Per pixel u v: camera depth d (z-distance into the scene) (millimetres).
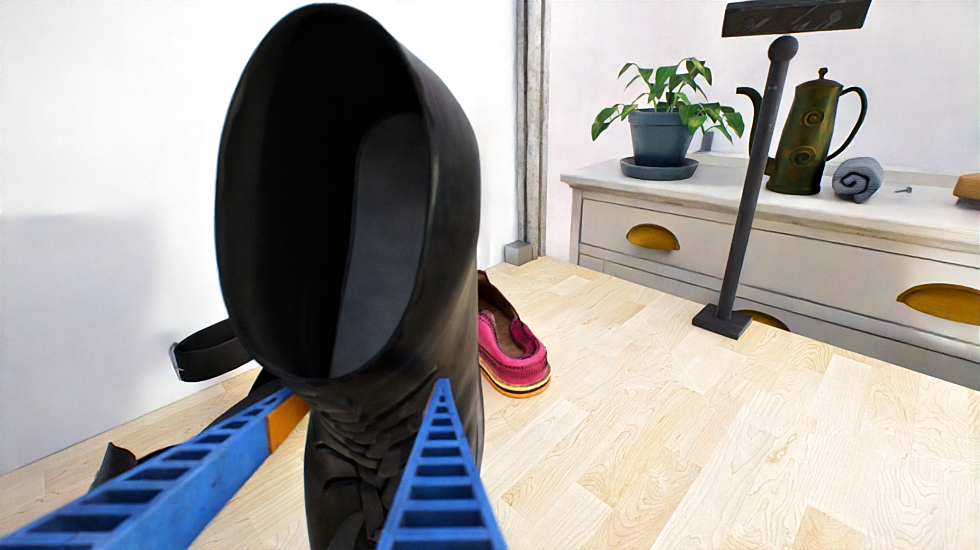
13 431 386
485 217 747
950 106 667
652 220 775
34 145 348
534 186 757
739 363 509
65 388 404
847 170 592
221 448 115
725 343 547
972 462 372
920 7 656
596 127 783
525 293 692
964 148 671
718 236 704
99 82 365
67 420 412
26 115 341
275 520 341
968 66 642
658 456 388
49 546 82
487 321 483
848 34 720
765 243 659
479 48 638
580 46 1056
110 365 424
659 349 540
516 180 778
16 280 362
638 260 819
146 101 389
